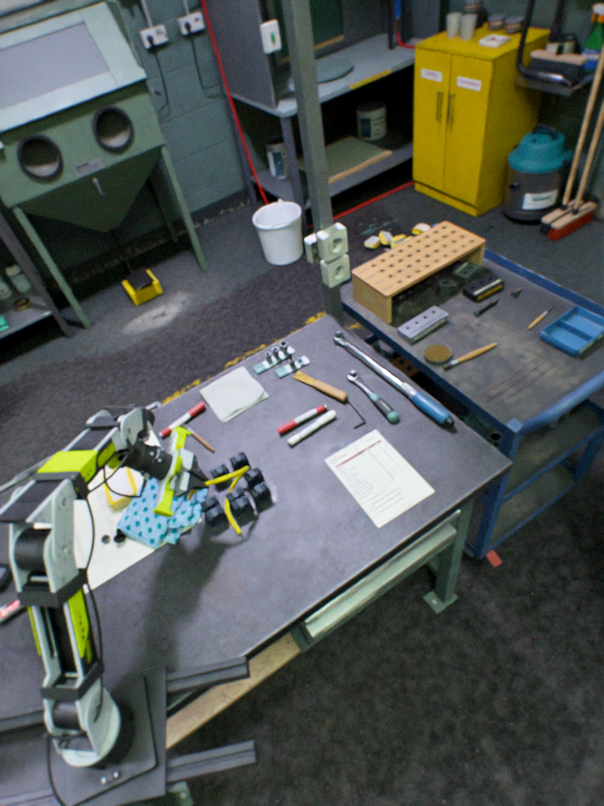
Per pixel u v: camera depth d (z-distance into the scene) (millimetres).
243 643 921
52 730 726
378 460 1131
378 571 1074
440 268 1472
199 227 3800
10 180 2473
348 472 1124
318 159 1181
